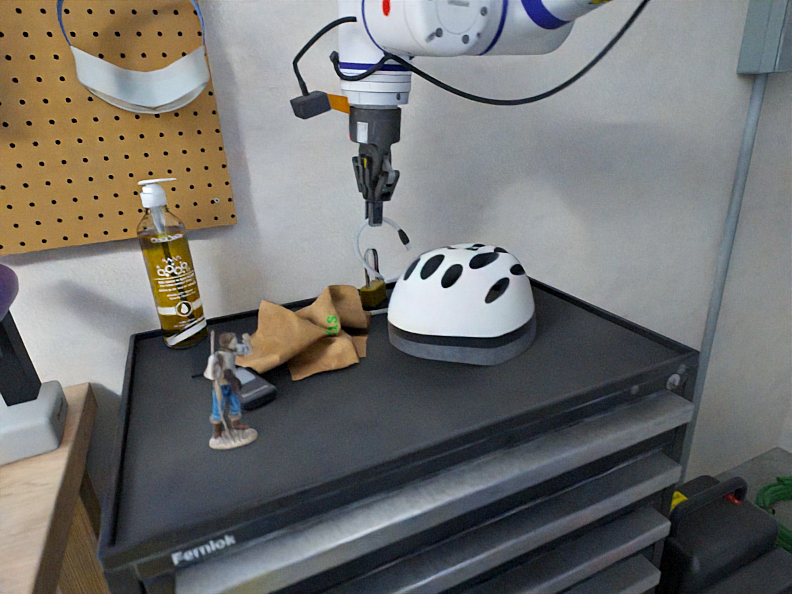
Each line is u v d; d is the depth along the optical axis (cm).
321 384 62.2
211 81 70.5
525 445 54.1
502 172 98.0
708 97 114.1
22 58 61.4
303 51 62.6
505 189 99.5
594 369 61.9
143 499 45.2
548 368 62.8
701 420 158.6
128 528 42.1
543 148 100.1
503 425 51.9
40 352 74.9
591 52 97.4
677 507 104.0
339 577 49.3
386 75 64.2
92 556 77.4
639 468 63.0
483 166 95.8
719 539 103.3
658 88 107.2
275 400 59.4
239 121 75.8
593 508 57.7
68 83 64.0
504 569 60.3
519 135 96.8
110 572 39.0
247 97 75.2
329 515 46.3
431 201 93.6
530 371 62.3
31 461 60.6
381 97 65.5
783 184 136.1
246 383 59.2
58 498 54.9
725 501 112.6
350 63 64.3
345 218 87.8
